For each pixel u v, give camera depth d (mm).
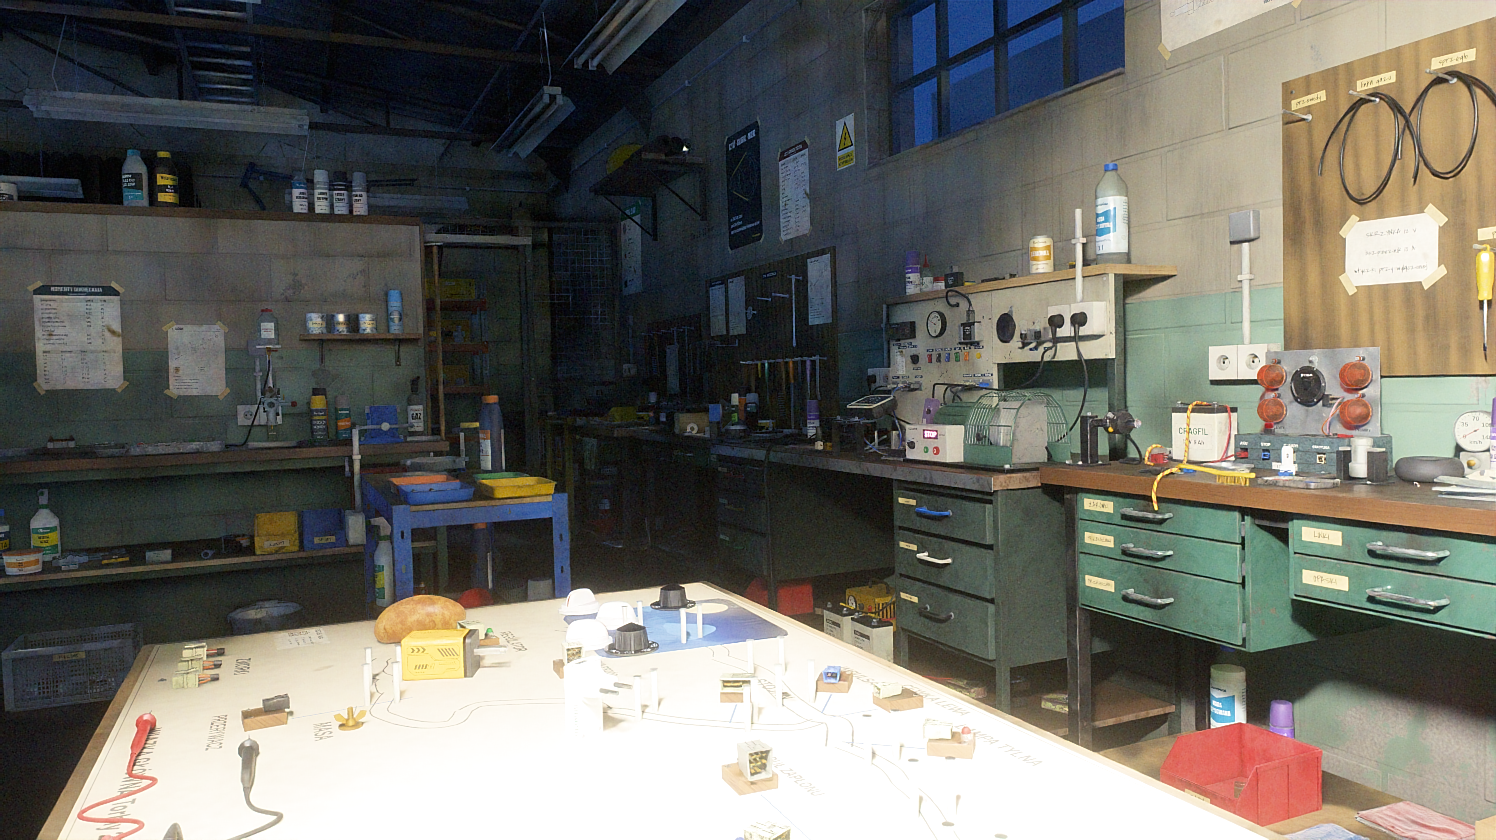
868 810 726
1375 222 2226
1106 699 2816
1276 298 2474
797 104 4675
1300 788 2144
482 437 2897
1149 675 2892
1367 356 2147
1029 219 3271
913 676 1047
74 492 4149
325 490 4539
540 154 9033
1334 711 2381
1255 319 2529
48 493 4112
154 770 842
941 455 2774
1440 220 2101
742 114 5225
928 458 2830
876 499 3894
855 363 4300
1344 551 1805
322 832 715
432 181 8642
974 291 3131
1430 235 2120
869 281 4173
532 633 1273
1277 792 2115
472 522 2324
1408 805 2144
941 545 2698
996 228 3422
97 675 3795
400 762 845
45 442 4103
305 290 4486
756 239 5126
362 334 4436
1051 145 3165
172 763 857
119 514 4216
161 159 4268
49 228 4092
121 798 783
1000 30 3539
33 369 4081
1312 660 2428
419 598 1237
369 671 1062
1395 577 1724
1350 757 2351
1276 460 2235
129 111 5049
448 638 1082
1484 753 2085
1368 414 2145
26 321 4069
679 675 1073
